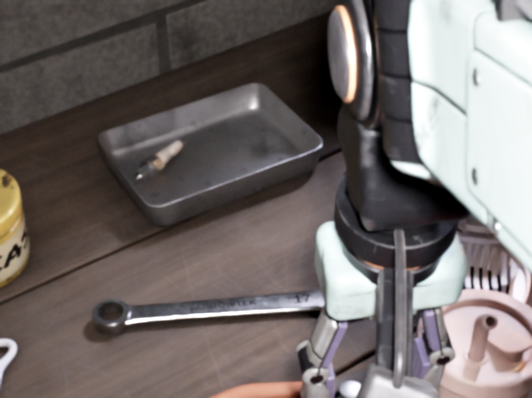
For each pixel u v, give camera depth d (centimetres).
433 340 44.7
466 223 84.6
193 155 94.0
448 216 35.7
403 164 27.3
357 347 76.4
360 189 35.1
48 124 98.6
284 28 111.4
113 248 85.1
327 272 39.7
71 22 98.4
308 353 45.1
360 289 39.3
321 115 99.0
